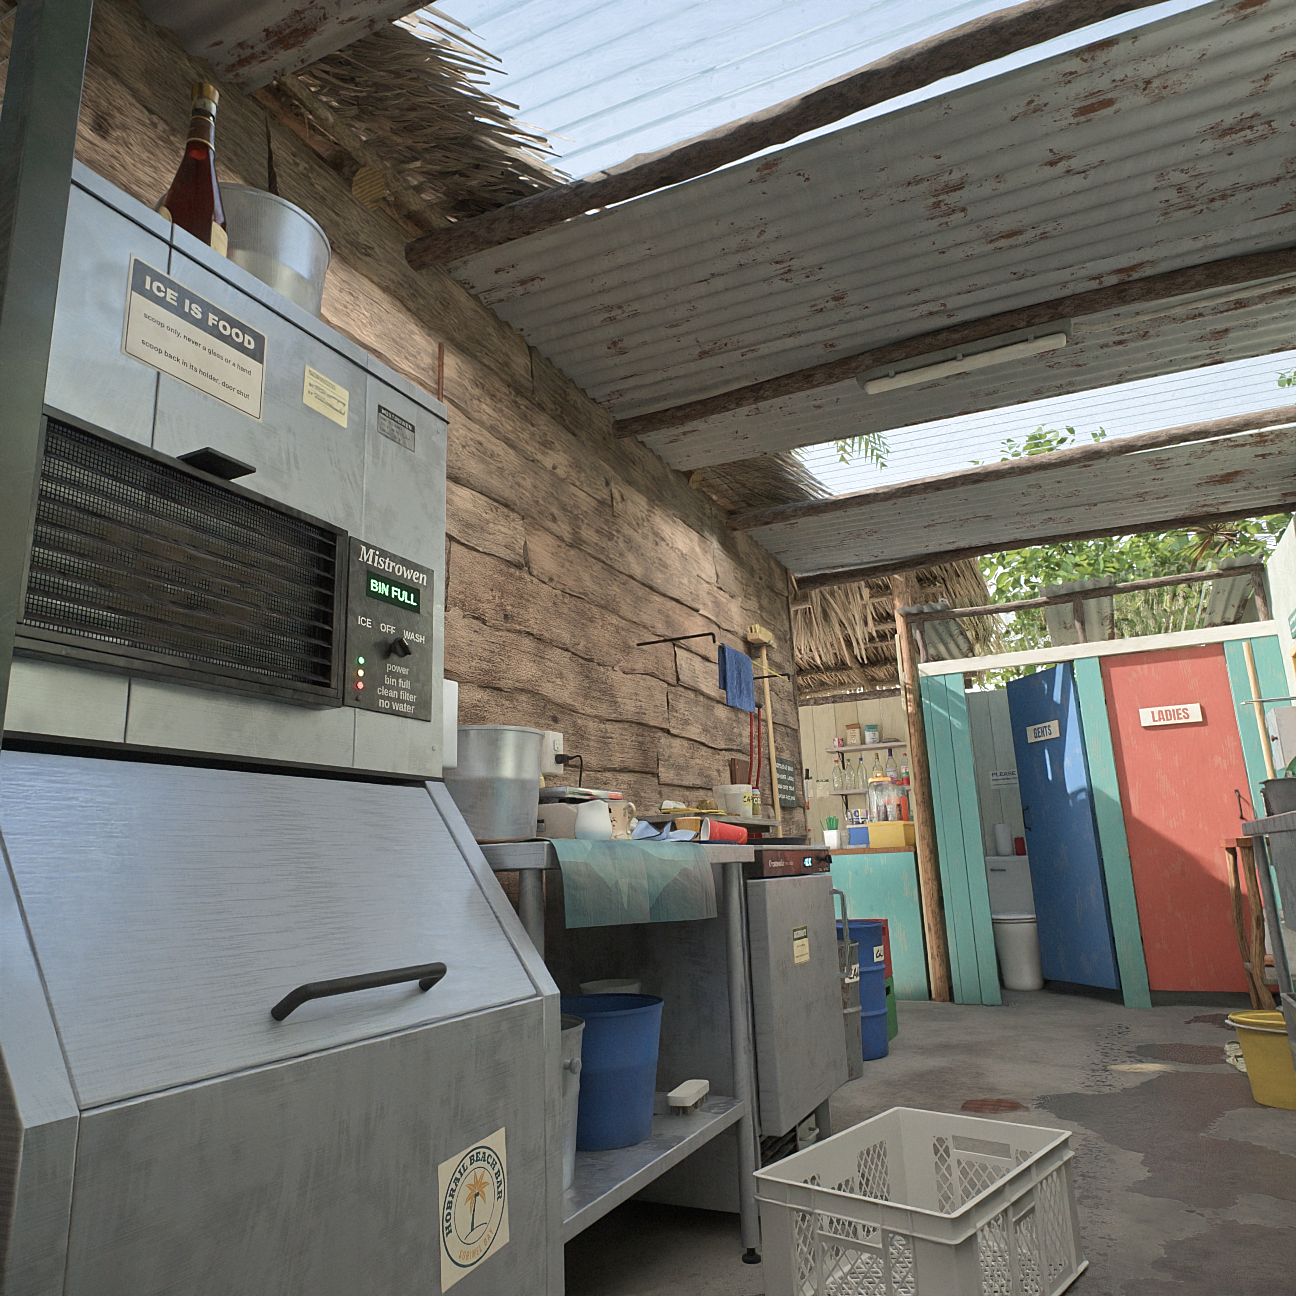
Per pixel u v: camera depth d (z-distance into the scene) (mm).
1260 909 4086
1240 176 2202
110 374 1045
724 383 3153
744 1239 2003
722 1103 2041
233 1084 825
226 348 1198
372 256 2313
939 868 6206
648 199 2273
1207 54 1856
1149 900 5098
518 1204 1165
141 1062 774
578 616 3048
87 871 862
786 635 5147
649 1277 1939
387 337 2335
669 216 2333
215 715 1109
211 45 1816
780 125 1913
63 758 933
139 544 1049
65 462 949
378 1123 973
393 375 1500
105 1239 708
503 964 1263
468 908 1292
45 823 864
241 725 1141
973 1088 3414
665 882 1700
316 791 1212
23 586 893
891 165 2168
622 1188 1547
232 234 1425
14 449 707
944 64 1769
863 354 2907
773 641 4603
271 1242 838
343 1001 994
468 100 2183
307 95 2090
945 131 2058
